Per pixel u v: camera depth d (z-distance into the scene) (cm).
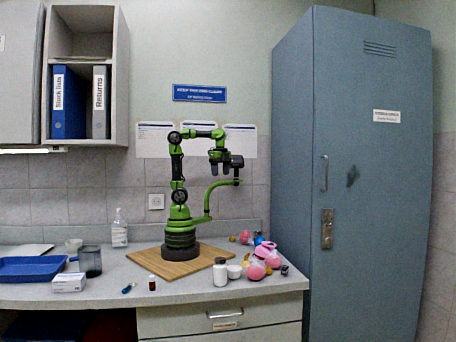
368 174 113.3
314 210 108.5
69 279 85.7
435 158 130.3
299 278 100.7
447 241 122.7
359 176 112.3
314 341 112.7
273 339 101.7
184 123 146.2
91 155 136.7
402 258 120.7
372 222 115.3
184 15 142.7
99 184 138.4
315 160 107.3
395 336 123.6
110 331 109.1
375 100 112.1
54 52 108.6
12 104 96.9
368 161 112.9
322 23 104.6
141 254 121.2
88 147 136.1
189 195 149.3
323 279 111.5
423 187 120.9
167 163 145.6
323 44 105.2
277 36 155.2
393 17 152.8
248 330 99.1
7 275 85.4
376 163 113.9
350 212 112.4
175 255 113.0
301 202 119.0
